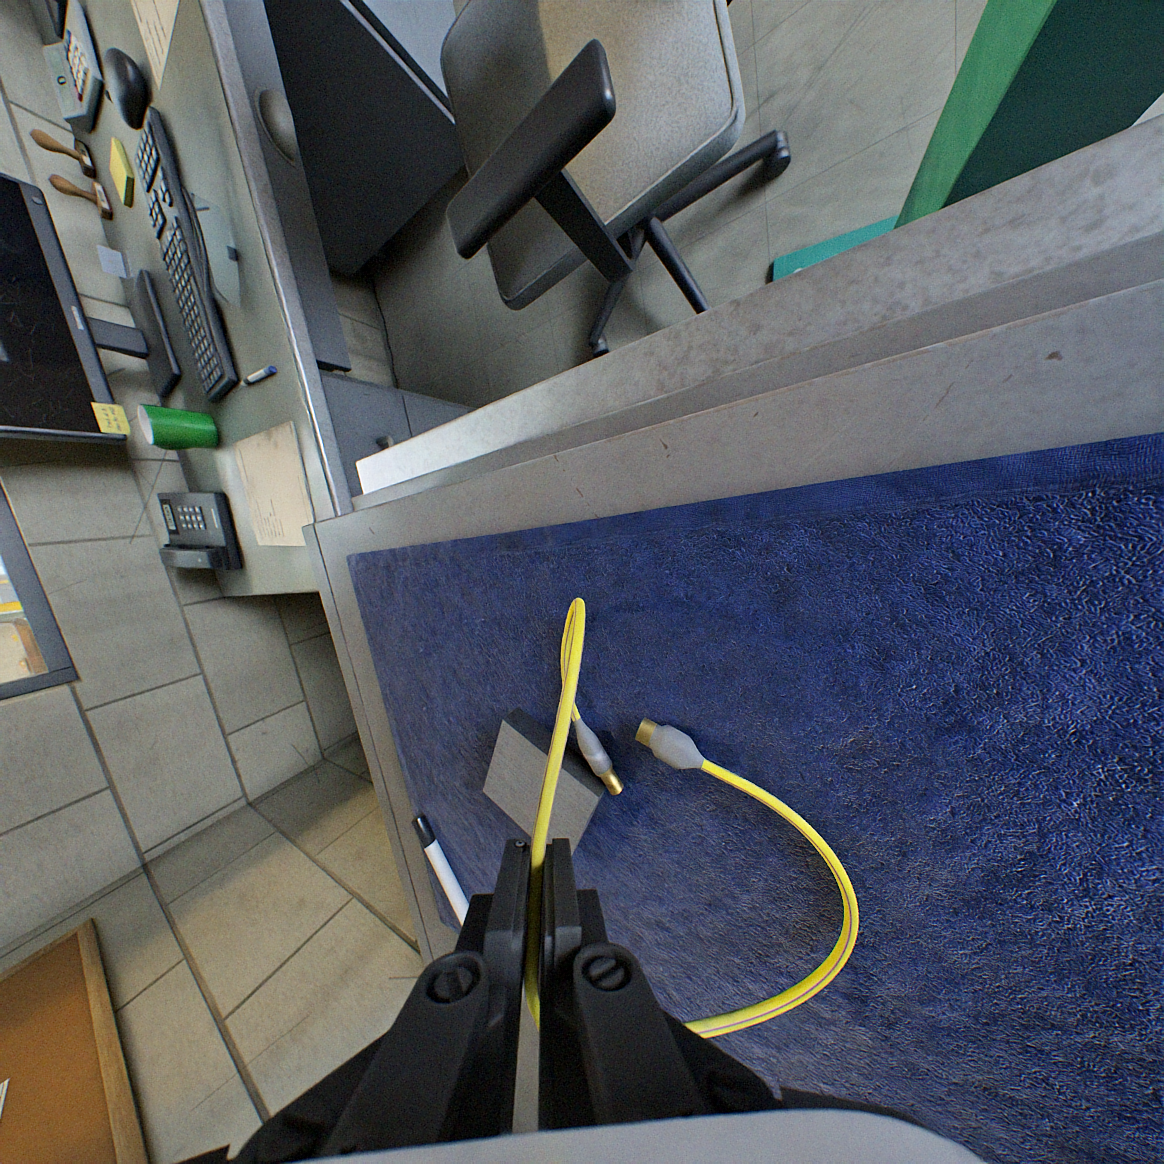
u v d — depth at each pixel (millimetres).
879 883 123
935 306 113
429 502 209
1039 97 235
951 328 112
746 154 713
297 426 581
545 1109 61
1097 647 86
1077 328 81
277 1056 499
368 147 914
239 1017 549
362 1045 496
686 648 141
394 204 1076
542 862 94
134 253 783
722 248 838
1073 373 82
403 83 799
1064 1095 109
